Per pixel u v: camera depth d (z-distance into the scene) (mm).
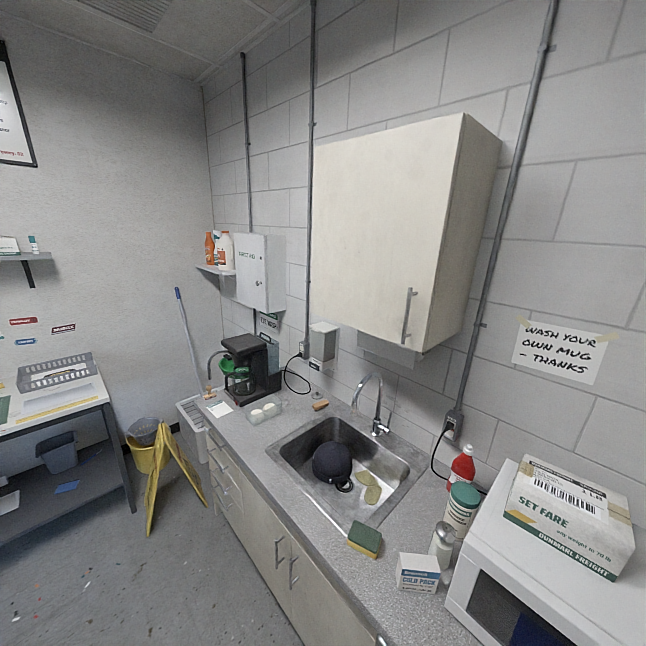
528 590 550
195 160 2065
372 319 920
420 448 1251
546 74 723
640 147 637
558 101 717
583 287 755
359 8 1043
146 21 1335
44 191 1582
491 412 996
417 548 858
